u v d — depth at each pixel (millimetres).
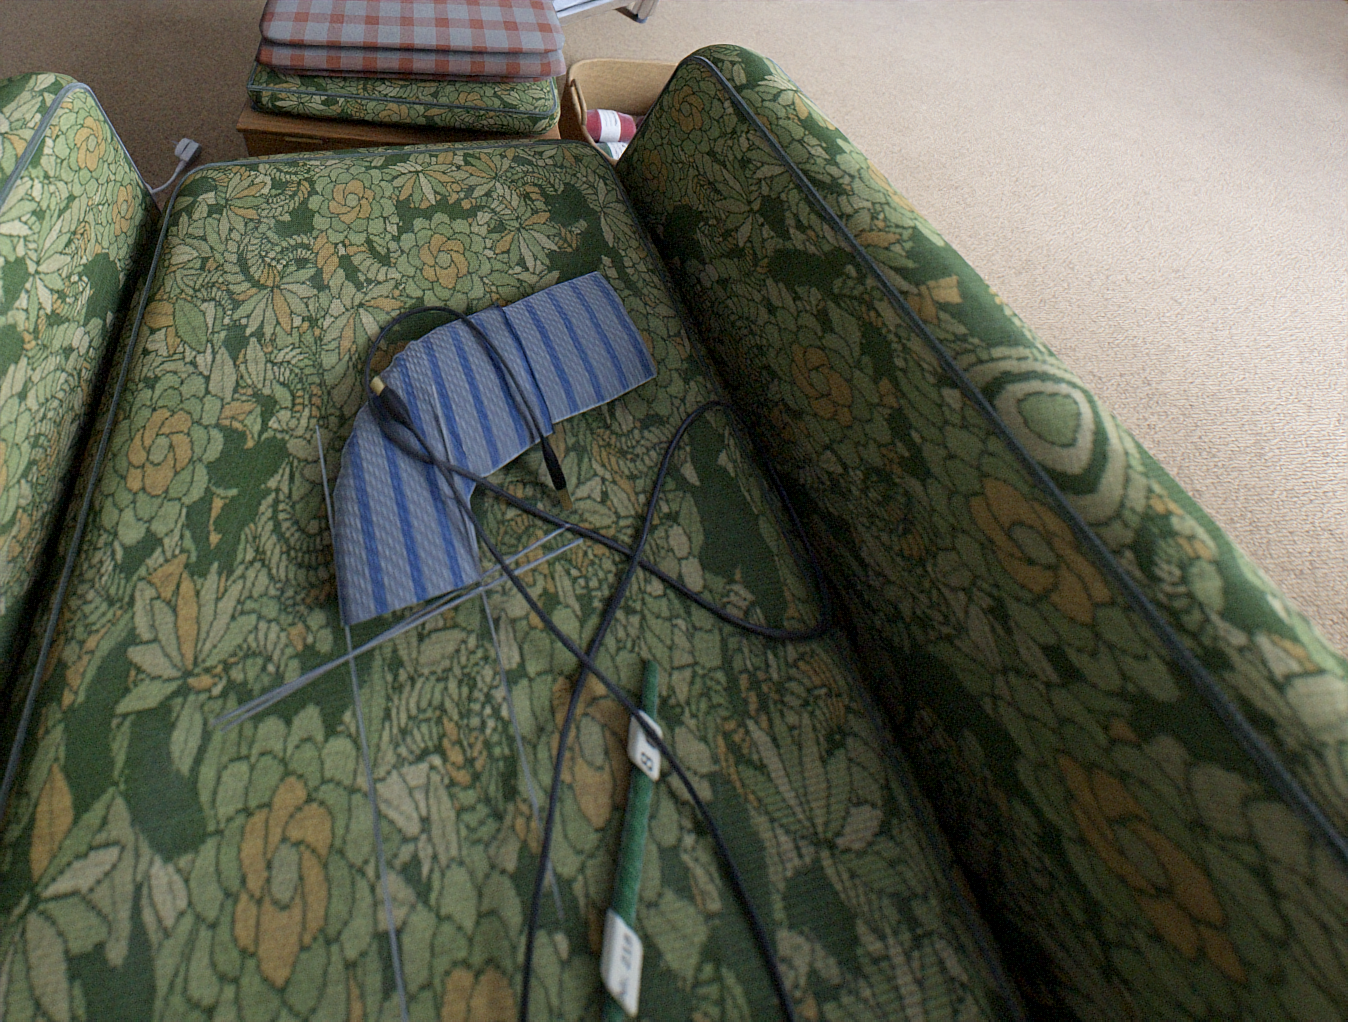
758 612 267
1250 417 707
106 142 392
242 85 1083
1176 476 651
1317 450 681
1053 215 944
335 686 241
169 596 260
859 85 1191
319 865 207
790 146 346
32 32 1175
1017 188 987
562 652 253
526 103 608
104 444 316
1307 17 1539
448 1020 185
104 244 380
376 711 236
